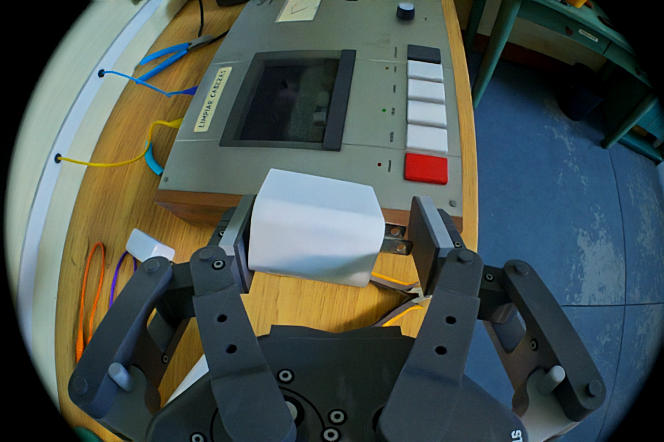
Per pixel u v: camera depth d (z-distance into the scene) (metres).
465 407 0.053
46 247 0.295
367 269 0.110
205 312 0.065
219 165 0.250
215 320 0.064
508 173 1.201
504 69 1.377
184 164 0.254
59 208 0.322
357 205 0.112
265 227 0.100
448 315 0.067
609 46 0.624
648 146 1.122
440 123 0.244
